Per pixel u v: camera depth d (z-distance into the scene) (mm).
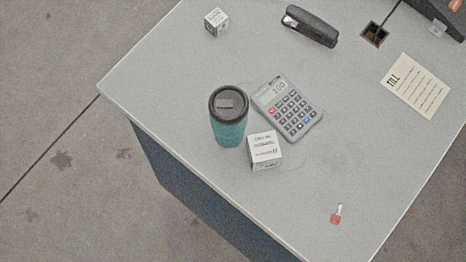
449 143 1269
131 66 1349
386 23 1386
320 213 1217
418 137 1276
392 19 1391
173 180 1770
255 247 1672
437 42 1367
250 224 1437
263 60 1350
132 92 1325
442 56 1352
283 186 1240
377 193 1230
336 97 1314
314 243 1193
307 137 1280
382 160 1257
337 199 1227
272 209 1222
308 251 1187
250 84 1328
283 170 1253
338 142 1274
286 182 1243
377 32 1379
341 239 1195
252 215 1219
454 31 1344
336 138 1278
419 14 1397
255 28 1382
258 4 1408
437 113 1297
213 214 1736
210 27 1348
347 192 1232
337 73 1336
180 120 1298
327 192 1233
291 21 1378
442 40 1369
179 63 1350
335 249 1187
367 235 1197
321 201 1226
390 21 1389
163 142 1281
